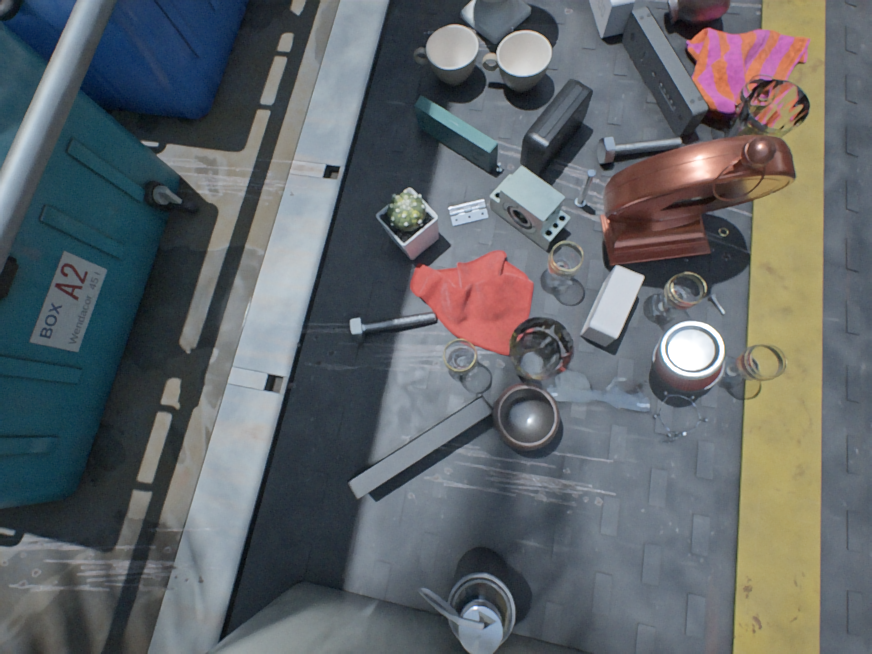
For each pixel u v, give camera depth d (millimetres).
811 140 744
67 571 694
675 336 572
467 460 680
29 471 637
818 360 663
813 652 580
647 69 784
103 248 696
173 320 777
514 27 850
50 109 516
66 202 633
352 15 898
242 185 828
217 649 448
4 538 715
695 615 606
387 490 680
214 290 784
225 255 798
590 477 659
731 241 723
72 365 678
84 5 542
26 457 630
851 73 781
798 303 684
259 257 791
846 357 670
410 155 812
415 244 716
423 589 518
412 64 858
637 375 687
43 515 718
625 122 789
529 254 748
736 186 536
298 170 825
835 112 759
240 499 696
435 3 886
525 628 621
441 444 630
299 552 670
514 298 718
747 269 710
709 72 751
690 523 634
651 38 751
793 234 710
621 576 626
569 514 650
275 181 824
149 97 827
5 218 488
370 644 513
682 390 647
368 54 872
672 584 618
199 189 835
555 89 817
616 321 638
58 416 668
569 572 633
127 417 744
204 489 705
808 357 665
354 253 777
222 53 876
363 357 732
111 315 733
